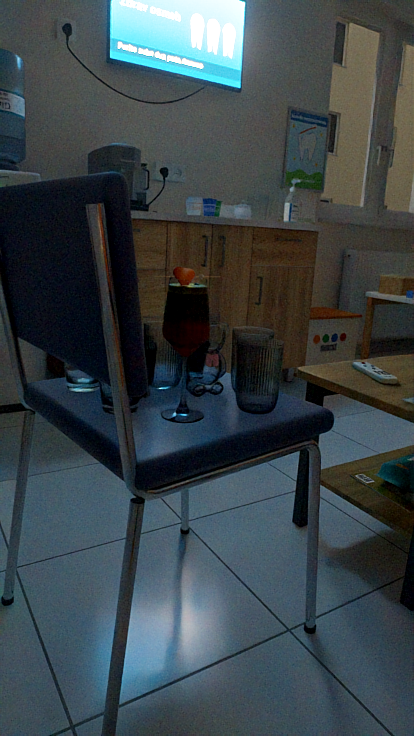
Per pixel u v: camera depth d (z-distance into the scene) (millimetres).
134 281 584
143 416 815
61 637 966
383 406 1073
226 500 1515
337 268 3334
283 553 1270
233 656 945
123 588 683
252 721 814
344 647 978
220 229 2299
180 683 880
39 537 1281
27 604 1048
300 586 1150
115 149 2024
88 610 1041
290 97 2839
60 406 846
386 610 1084
